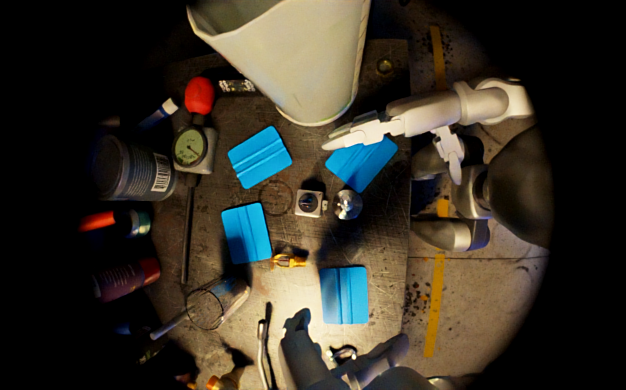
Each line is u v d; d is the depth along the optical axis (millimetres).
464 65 1138
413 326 1203
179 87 399
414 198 1196
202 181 393
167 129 403
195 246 397
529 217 267
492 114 216
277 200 373
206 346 398
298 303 371
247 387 388
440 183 1175
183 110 398
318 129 362
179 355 409
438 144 265
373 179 351
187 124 396
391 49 343
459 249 524
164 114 382
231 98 383
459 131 1154
